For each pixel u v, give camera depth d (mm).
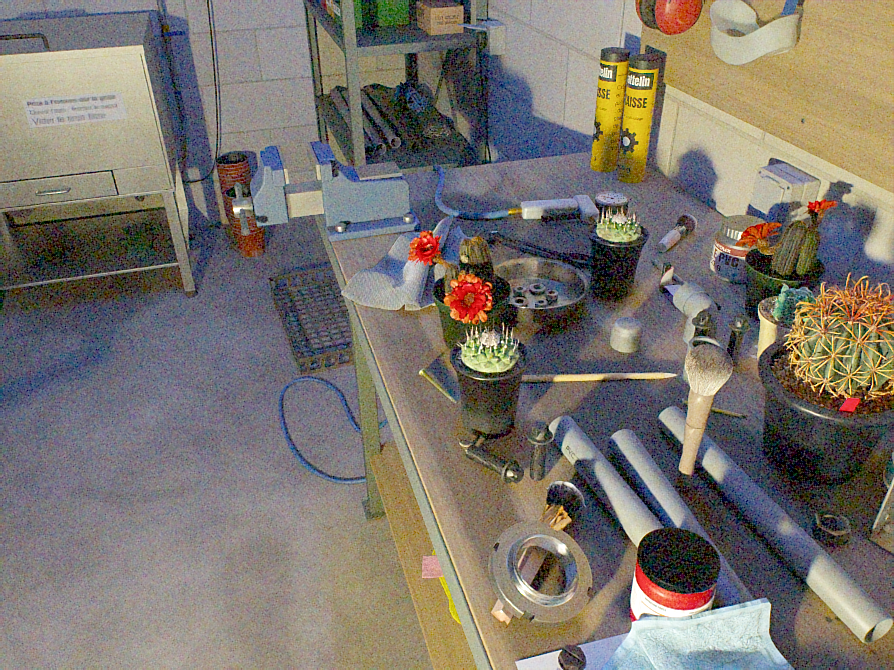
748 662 611
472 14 2488
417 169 2536
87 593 1773
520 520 752
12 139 2456
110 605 1744
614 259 1070
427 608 1480
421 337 1034
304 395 2403
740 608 597
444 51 2865
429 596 1504
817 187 1120
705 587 588
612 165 1539
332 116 3026
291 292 2954
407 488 1758
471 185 1494
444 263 955
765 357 792
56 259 2896
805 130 1105
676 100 1444
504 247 1262
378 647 1643
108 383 2472
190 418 2314
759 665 610
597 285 1112
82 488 2066
